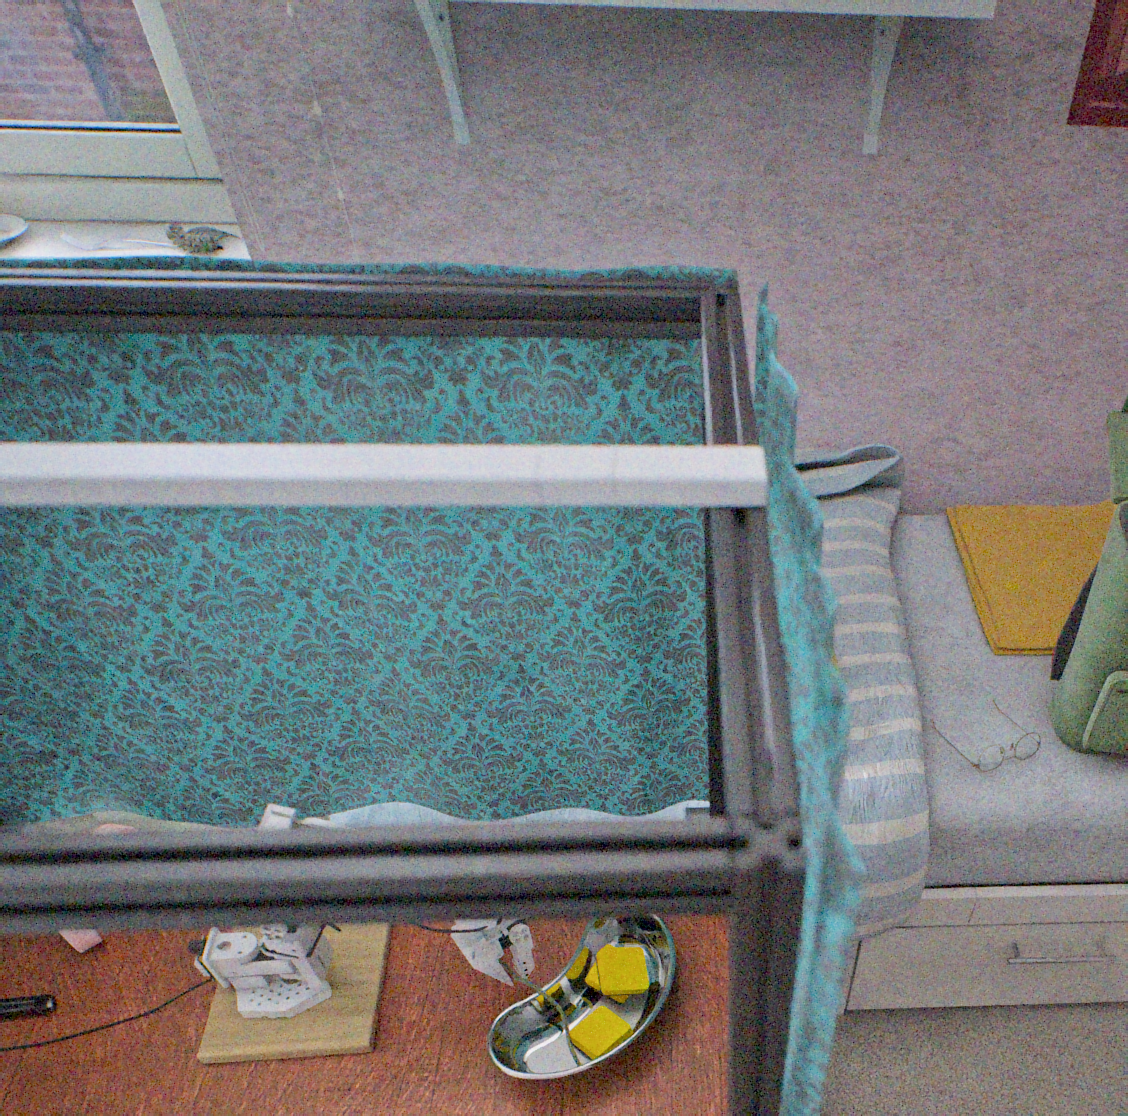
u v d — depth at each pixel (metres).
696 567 0.914
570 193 1.510
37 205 1.612
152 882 0.341
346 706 1.042
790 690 0.642
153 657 0.940
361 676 1.008
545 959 1.042
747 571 0.482
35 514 0.818
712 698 0.980
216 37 1.337
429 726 1.042
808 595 0.494
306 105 1.403
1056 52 1.402
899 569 1.791
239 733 1.032
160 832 0.355
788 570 0.580
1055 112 1.460
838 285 1.638
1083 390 1.809
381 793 1.159
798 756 0.586
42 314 0.661
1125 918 1.622
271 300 0.661
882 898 1.414
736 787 0.380
